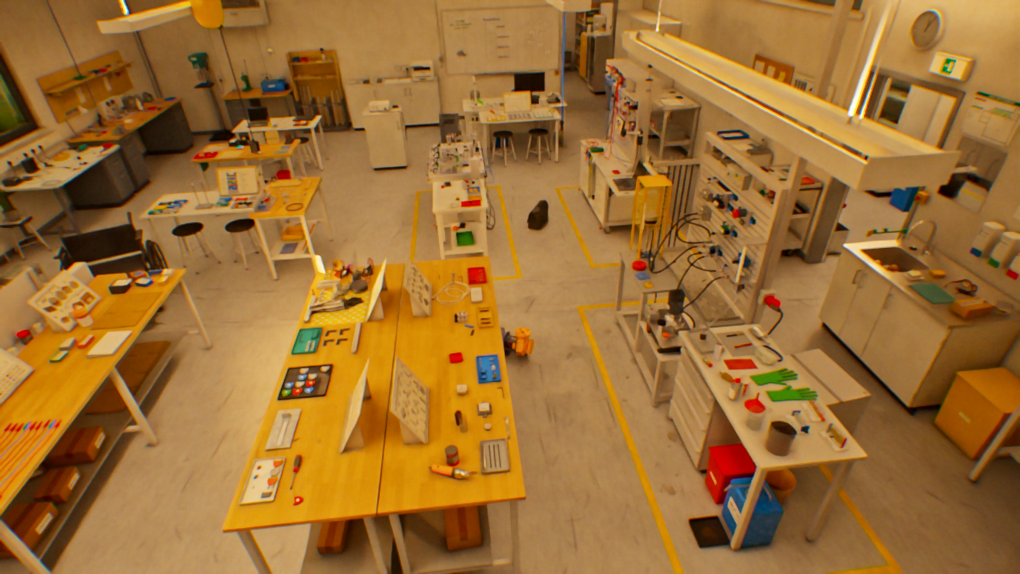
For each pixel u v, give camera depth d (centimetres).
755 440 301.1
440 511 340.6
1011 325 379.2
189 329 547.5
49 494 348.1
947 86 424.6
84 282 466.4
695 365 368.0
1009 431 343.0
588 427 423.3
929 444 399.7
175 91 1061.2
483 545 320.7
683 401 393.8
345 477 287.4
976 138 404.4
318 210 780.6
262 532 356.2
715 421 353.9
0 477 294.2
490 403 327.9
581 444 409.5
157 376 456.9
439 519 335.9
